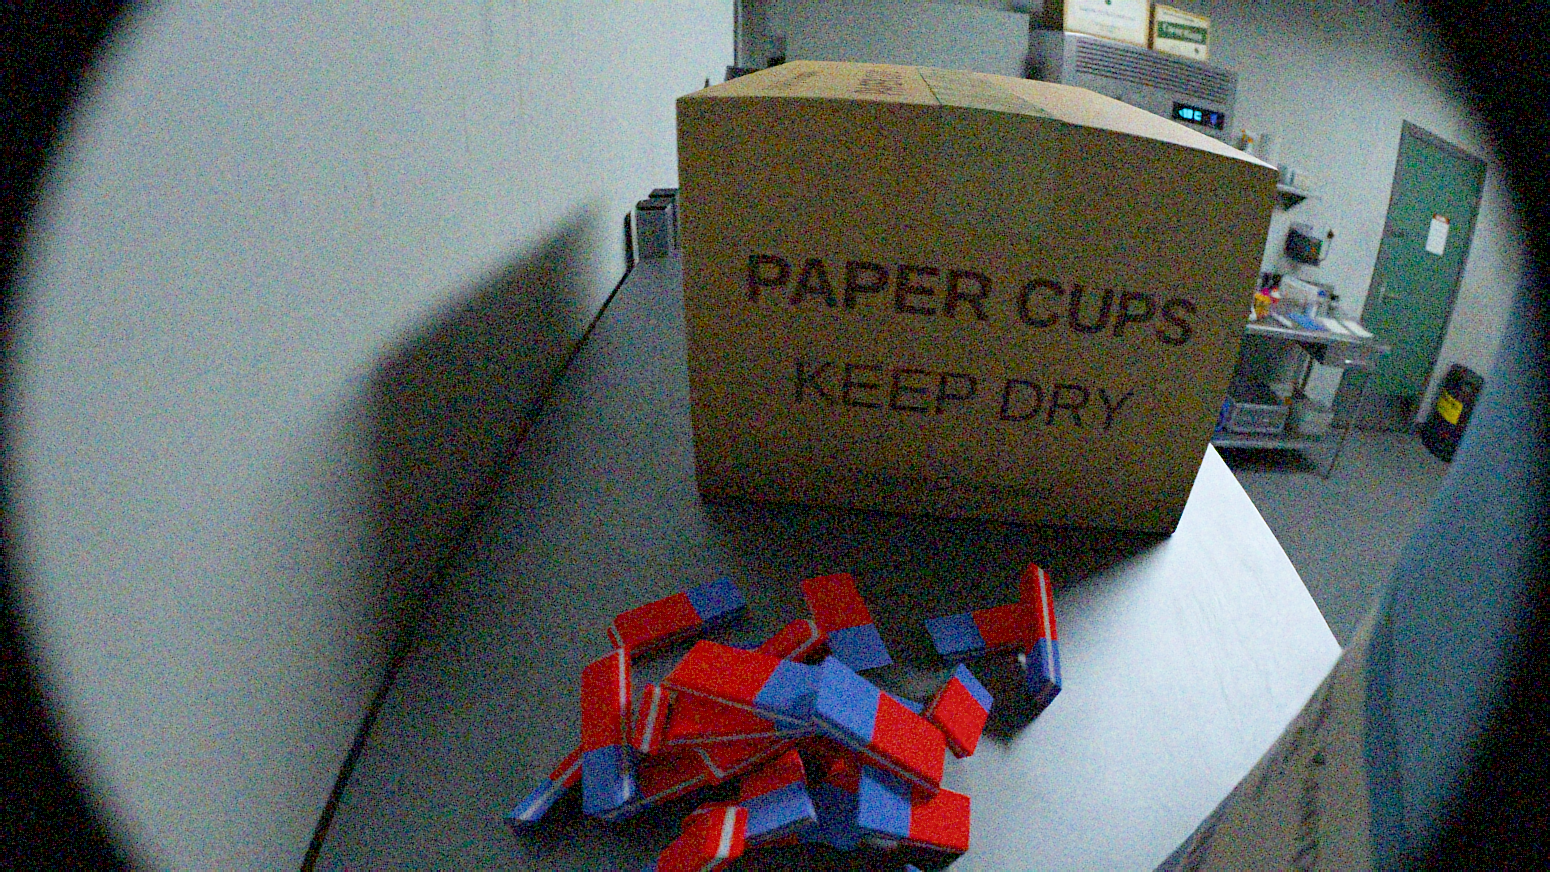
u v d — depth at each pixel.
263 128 0.173
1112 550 0.326
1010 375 0.301
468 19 0.302
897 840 0.183
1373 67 2.316
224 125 0.153
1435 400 3.379
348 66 0.213
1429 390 3.344
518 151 0.399
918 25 2.221
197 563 0.159
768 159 0.267
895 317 0.296
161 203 0.133
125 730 0.115
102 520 0.119
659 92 0.773
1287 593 0.289
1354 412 2.858
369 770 0.215
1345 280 3.039
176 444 0.151
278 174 0.187
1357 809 0.056
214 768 0.151
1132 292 0.269
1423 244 2.807
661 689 0.213
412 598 0.300
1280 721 0.225
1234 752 0.218
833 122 0.255
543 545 0.332
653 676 0.267
